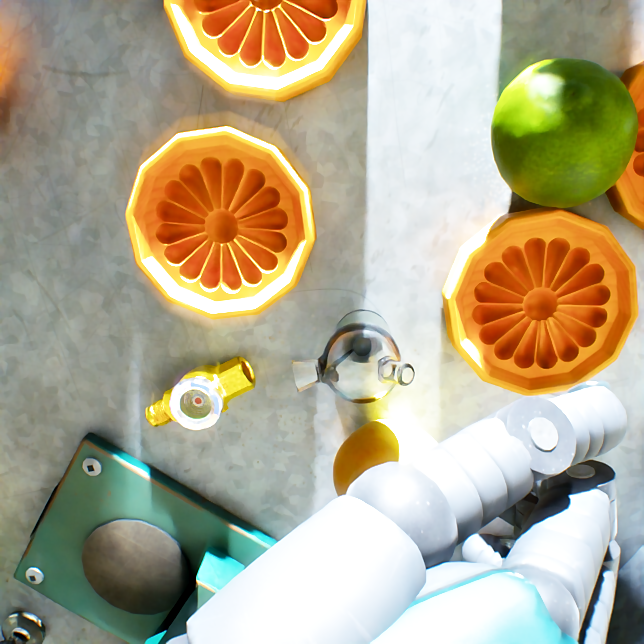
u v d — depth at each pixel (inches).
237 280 13.59
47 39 12.90
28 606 16.96
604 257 12.60
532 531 4.51
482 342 13.26
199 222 13.12
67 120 13.33
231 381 13.71
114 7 12.64
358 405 14.57
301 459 15.05
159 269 13.30
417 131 12.86
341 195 13.31
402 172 13.09
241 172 12.92
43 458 15.60
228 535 15.22
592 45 12.15
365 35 12.44
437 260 13.53
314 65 11.98
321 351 14.28
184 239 13.20
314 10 11.99
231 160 12.80
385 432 13.27
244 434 14.99
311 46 11.97
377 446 12.90
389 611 3.45
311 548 3.68
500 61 12.38
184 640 3.48
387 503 4.00
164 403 14.02
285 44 12.10
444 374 14.20
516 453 4.48
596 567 4.37
